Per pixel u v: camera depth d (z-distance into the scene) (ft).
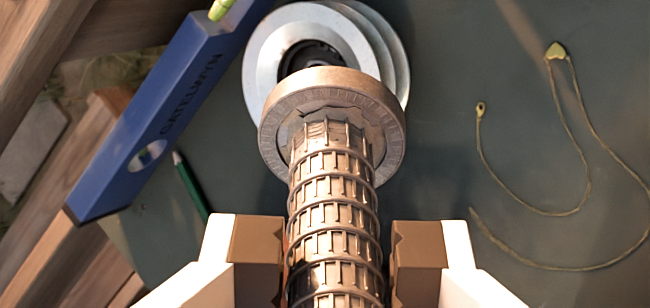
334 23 1.717
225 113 2.052
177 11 1.952
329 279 0.544
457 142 1.767
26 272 2.887
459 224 0.558
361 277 0.551
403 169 1.837
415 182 1.827
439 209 1.808
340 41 1.723
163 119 1.984
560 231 1.685
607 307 1.660
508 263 1.748
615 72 1.592
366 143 0.676
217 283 0.501
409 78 1.794
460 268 0.518
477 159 1.751
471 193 1.767
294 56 1.823
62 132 8.247
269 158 0.703
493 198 1.745
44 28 1.571
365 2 1.827
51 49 1.639
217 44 1.887
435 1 1.748
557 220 1.685
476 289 0.499
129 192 2.175
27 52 1.595
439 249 0.534
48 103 8.244
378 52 1.742
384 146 0.695
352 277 0.545
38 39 1.584
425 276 0.521
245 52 1.834
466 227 0.555
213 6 1.840
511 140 1.709
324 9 1.724
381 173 0.706
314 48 1.796
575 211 1.665
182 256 2.182
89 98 7.412
